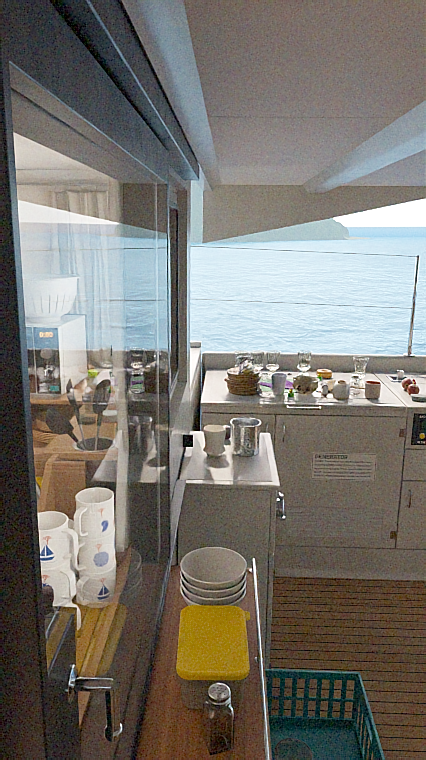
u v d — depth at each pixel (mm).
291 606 2898
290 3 726
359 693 2087
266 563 2115
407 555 3130
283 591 3018
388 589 3045
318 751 2074
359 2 721
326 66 998
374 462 3014
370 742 1919
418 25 797
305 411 2963
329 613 2847
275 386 3085
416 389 3086
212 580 1363
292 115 1416
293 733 2147
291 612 2852
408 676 2447
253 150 2025
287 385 3261
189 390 2666
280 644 2629
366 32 827
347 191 3459
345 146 1908
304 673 2134
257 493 2053
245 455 2289
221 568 1383
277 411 2968
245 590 1333
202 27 815
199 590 1270
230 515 2076
